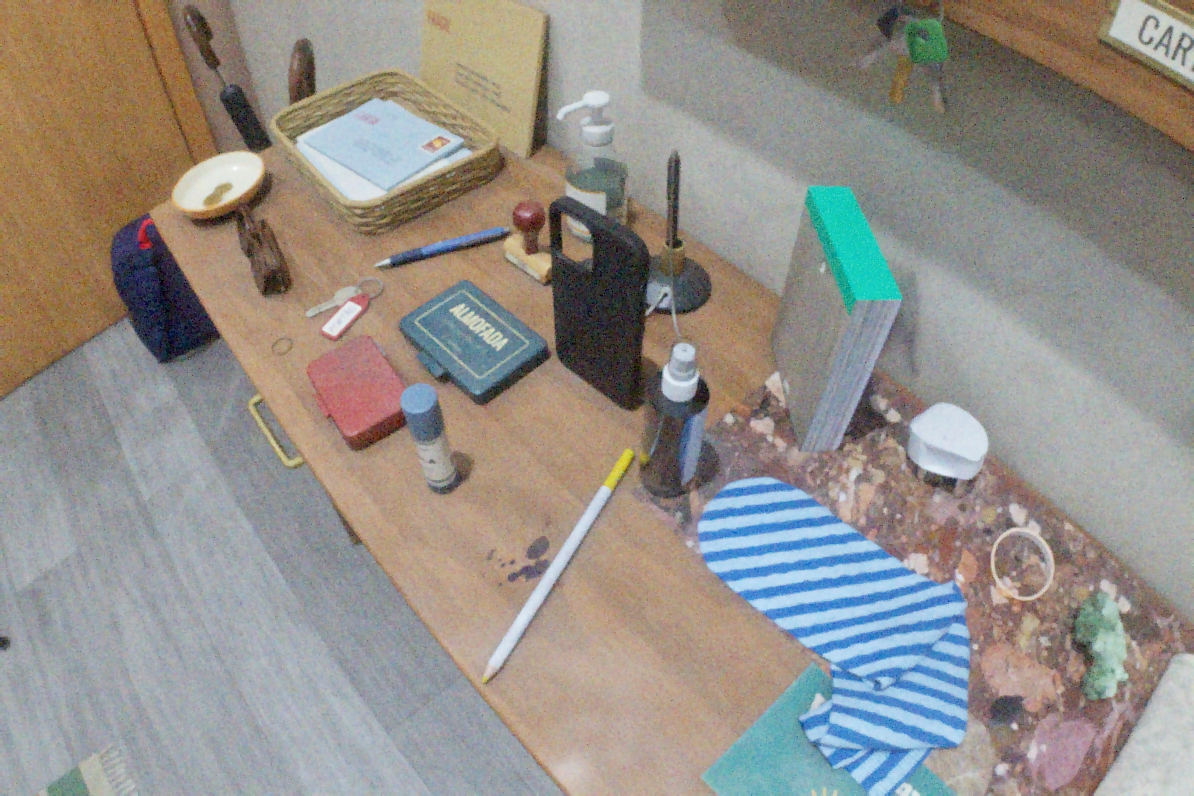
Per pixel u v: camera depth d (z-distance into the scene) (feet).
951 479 1.707
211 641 4.081
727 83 1.821
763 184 1.934
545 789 3.598
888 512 1.656
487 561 1.605
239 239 2.309
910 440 1.656
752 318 2.058
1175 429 1.279
